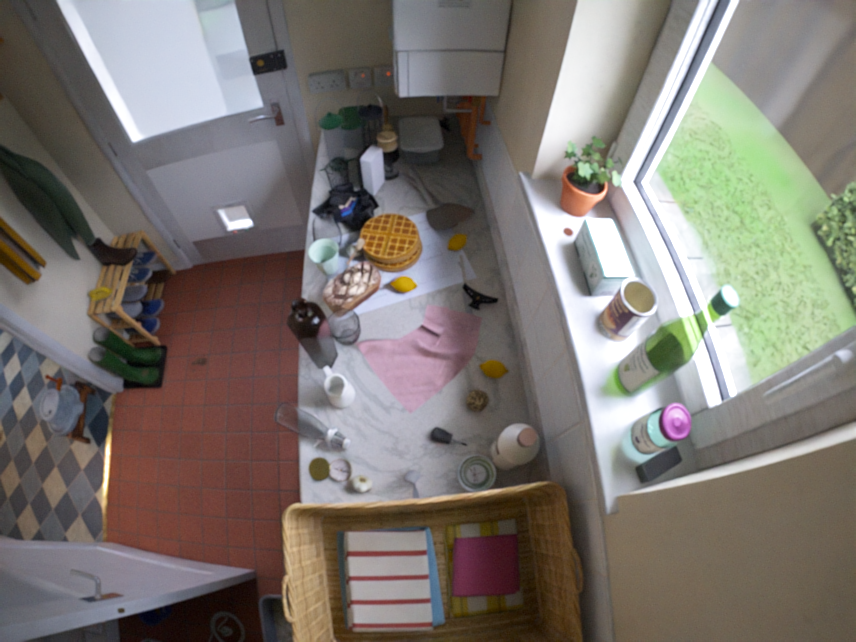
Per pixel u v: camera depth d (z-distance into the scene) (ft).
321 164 4.602
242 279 7.334
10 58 2.449
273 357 6.627
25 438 5.454
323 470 2.981
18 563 2.073
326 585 2.566
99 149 4.306
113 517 5.063
